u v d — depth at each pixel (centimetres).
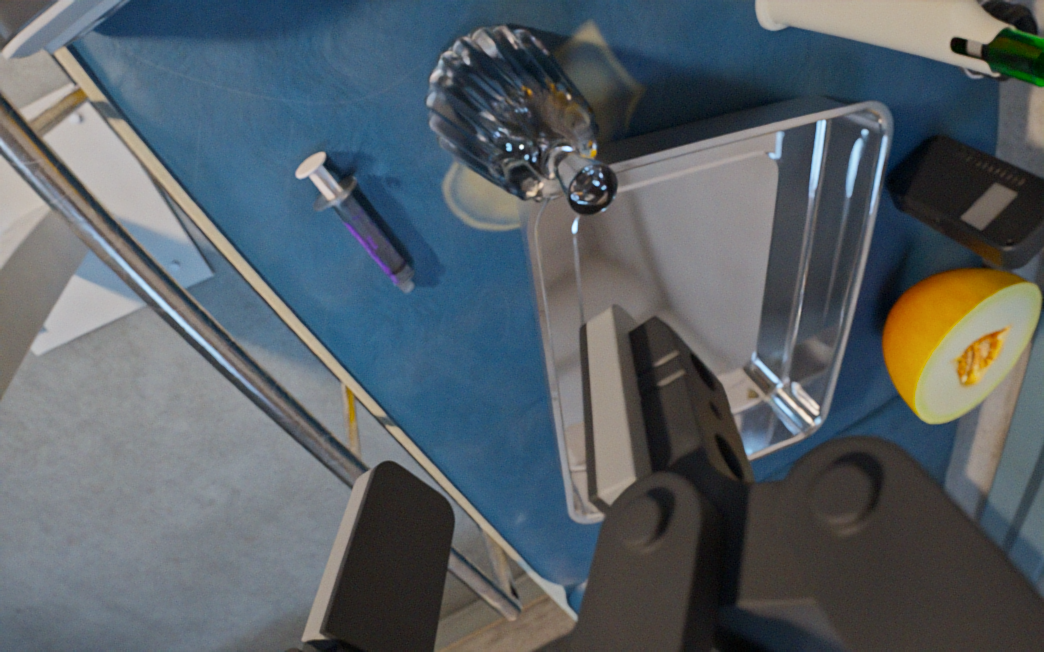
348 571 9.6
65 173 27.2
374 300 35.6
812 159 40.1
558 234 37.0
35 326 75.0
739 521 5.4
